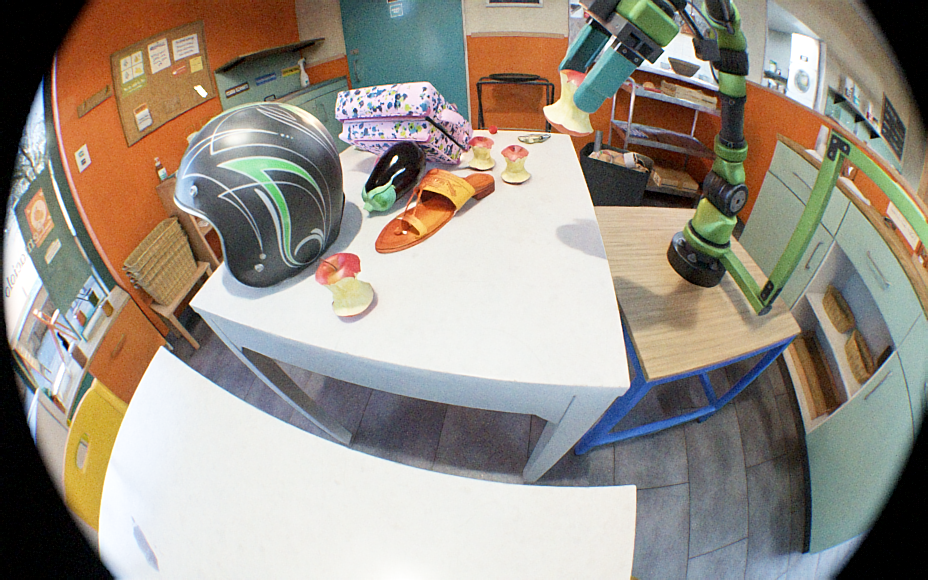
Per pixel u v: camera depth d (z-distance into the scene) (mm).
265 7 1279
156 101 769
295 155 312
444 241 449
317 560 140
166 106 859
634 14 153
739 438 712
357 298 337
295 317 347
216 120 254
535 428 910
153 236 969
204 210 259
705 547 450
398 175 488
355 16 1651
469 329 327
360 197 580
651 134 1800
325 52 1915
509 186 573
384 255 432
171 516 113
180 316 1219
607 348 296
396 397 1018
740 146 378
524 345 308
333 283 299
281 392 575
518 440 883
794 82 1310
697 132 1854
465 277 389
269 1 1281
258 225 305
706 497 593
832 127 571
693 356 445
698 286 572
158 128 862
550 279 378
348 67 2015
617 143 2131
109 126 489
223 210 269
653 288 580
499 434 904
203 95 1115
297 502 180
